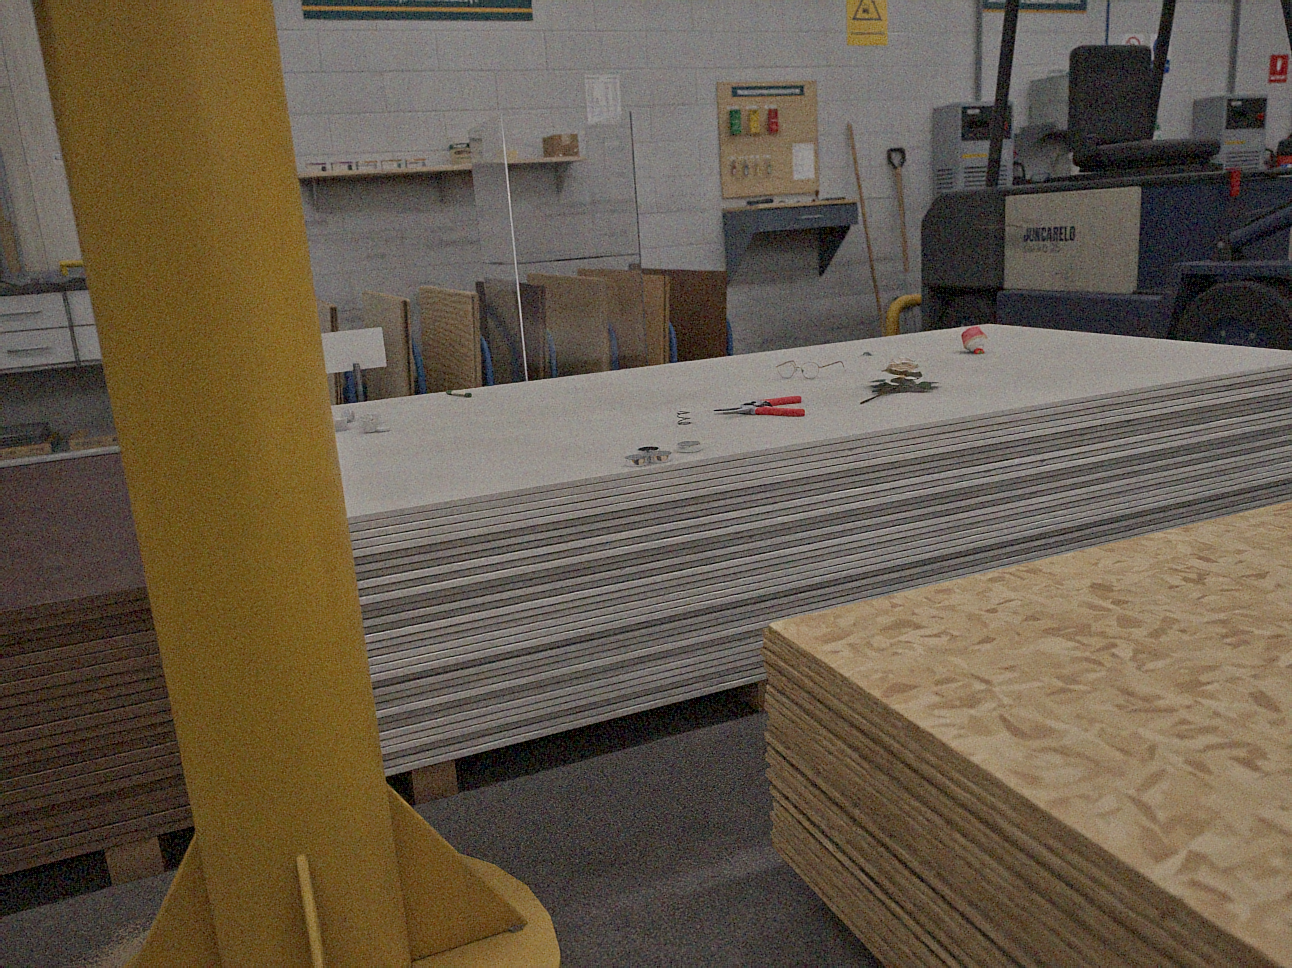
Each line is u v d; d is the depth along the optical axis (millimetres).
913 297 5858
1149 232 4365
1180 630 1234
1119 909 817
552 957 1313
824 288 6527
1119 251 4421
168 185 948
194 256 966
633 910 1430
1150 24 7105
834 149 6355
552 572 1730
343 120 5238
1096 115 4866
